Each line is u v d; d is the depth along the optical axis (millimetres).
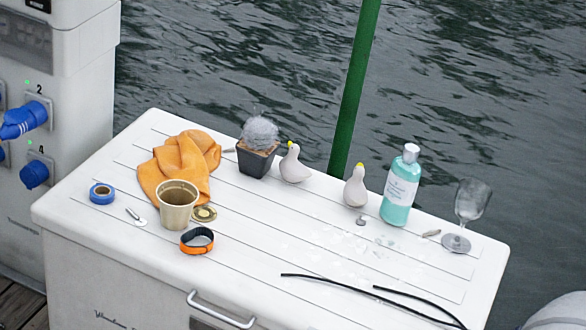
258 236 1849
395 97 4457
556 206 3856
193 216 1869
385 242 1896
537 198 3886
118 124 3878
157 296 1812
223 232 1843
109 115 2199
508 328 3161
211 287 1712
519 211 3782
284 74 4484
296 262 1798
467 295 1797
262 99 4244
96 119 2142
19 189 2216
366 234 1910
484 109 4492
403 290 1780
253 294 1706
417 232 1943
